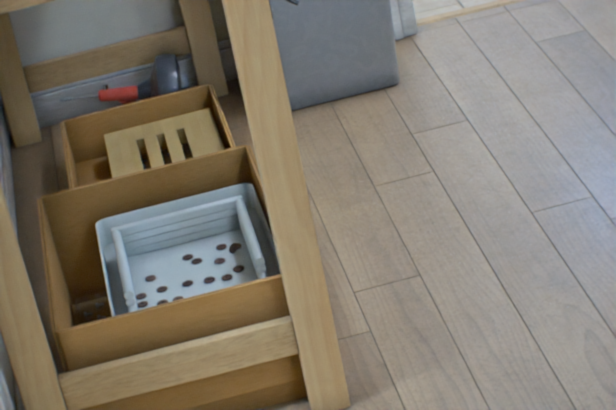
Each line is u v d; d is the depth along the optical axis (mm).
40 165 3880
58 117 4058
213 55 3980
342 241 3323
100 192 3197
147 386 2755
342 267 3241
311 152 3684
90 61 3940
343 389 2815
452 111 3734
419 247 3249
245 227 3032
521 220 3267
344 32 3813
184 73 4069
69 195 3187
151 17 4006
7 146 3919
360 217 3393
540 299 3012
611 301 2963
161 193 3221
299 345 2762
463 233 3264
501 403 2762
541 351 2873
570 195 3316
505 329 2949
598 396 2727
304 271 2704
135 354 2780
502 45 3994
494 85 3811
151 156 3634
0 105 4025
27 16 3947
